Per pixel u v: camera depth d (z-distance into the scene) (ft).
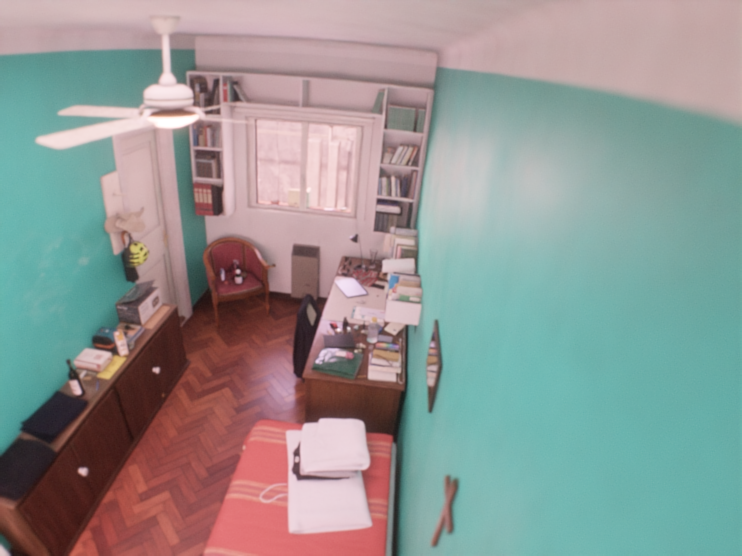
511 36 3.508
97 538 7.956
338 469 7.696
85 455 8.174
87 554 7.597
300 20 5.383
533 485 2.102
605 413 1.539
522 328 2.650
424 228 10.809
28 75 6.735
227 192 14.598
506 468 2.558
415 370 8.851
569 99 2.214
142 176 11.942
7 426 7.188
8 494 6.195
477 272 4.150
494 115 4.079
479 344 3.718
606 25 1.763
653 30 1.388
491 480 2.815
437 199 8.519
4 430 7.106
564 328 2.028
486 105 4.515
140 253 10.581
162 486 9.387
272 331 15.350
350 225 15.712
